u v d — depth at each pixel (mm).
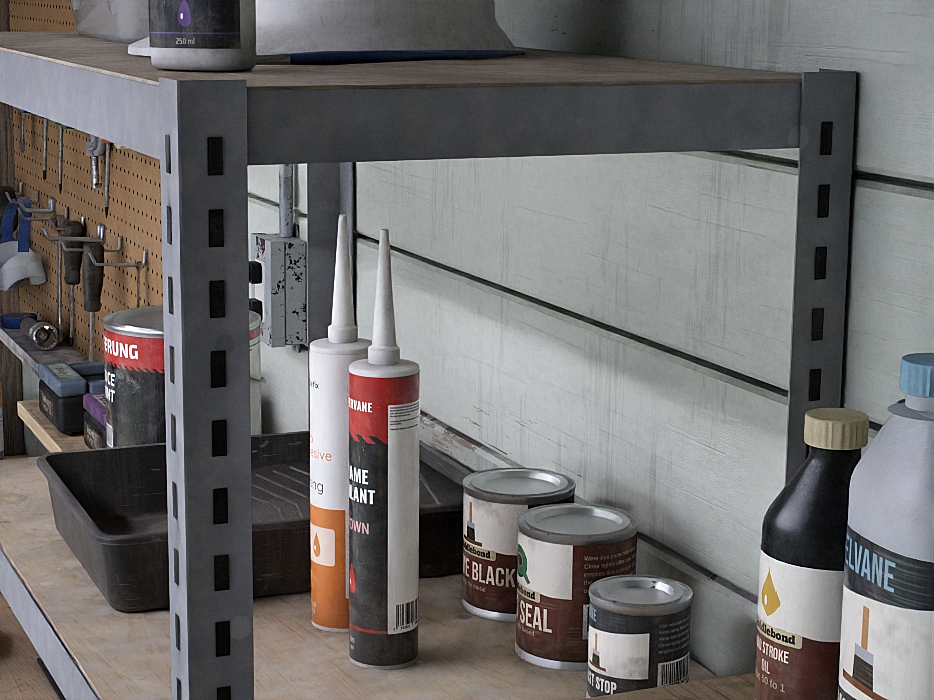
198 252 1008
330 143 1029
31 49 1442
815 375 1179
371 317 1964
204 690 1055
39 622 1478
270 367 2296
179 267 1007
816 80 1141
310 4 1304
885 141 1136
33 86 1352
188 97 990
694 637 1390
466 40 1341
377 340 1321
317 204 2002
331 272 2022
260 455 1750
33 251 3504
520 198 1612
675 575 1409
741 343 1302
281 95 1013
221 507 1039
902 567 912
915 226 1115
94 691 1314
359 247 1982
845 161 1159
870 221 1155
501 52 1278
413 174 1831
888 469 926
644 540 1461
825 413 1045
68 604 1481
